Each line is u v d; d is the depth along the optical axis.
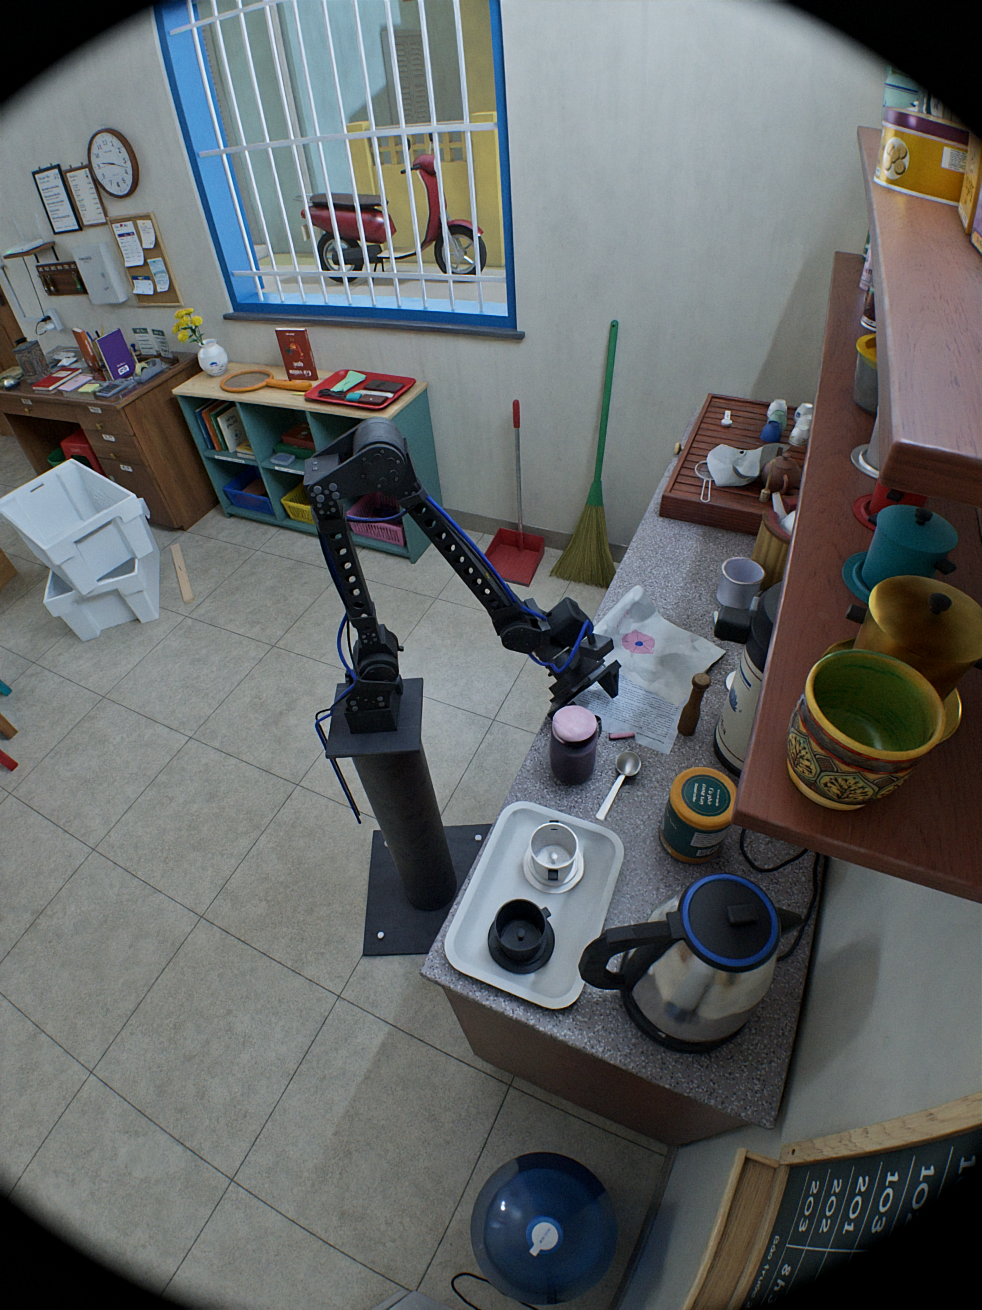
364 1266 1.190
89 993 1.647
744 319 1.849
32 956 1.726
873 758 0.366
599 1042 0.780
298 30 1.765
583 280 1.983
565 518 2.704
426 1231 1.237
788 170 1.517
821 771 0.401
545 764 1.080
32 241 2.778
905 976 0.536
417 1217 1.258
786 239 1.642
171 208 2.424
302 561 2.936
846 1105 0.547
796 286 1.716
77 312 3.115
